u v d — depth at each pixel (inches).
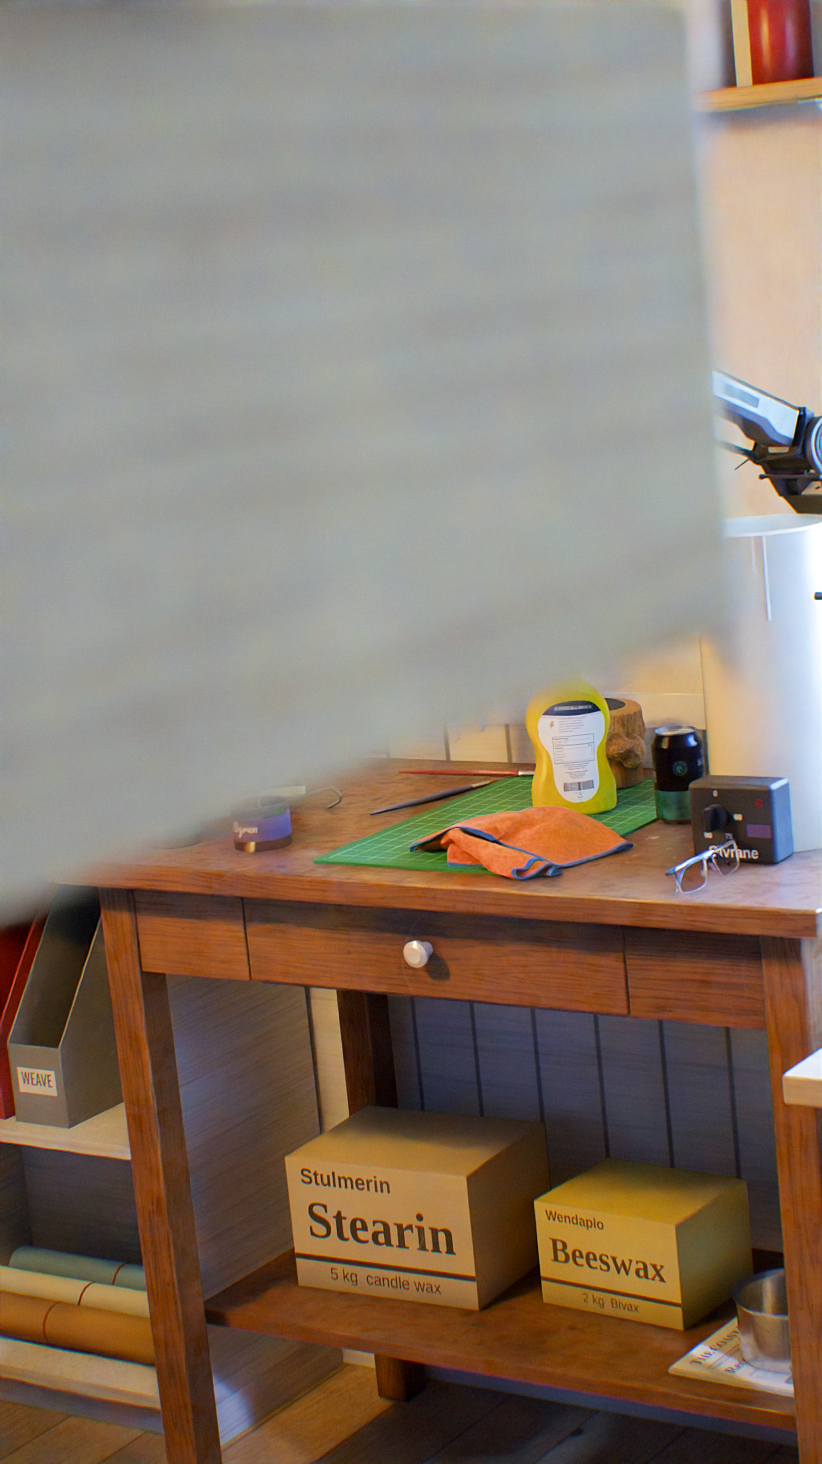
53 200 12.08
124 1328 149.55
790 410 120.68
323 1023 151.31
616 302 16.13
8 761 11.93
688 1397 120.78
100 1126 147.21
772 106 125.69
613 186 16.07
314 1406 149.62
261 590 13.39
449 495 14.73
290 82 13.48
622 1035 140.66
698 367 16.97
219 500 13.10
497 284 15.06
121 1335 149.44
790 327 127.46
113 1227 162.45
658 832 122.23
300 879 120.66
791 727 115.40
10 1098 150.14
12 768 11.96
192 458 12.92
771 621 114.55
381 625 14.23
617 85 16.08
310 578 13.72
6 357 11.86
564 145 15.61
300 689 13.67
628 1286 129.02
